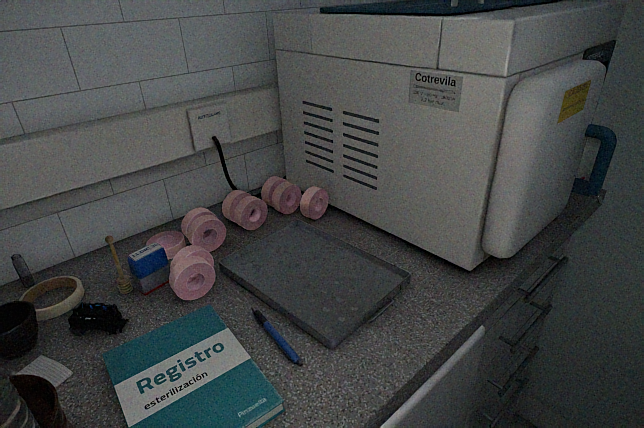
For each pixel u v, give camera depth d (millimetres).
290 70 839
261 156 996
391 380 512
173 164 848
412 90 632
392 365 532
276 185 901
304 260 740
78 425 473
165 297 668
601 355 1135
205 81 833
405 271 676
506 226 604
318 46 753
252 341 577
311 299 645
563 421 1294
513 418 1415
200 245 760
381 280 682
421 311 618
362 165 778
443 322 597
